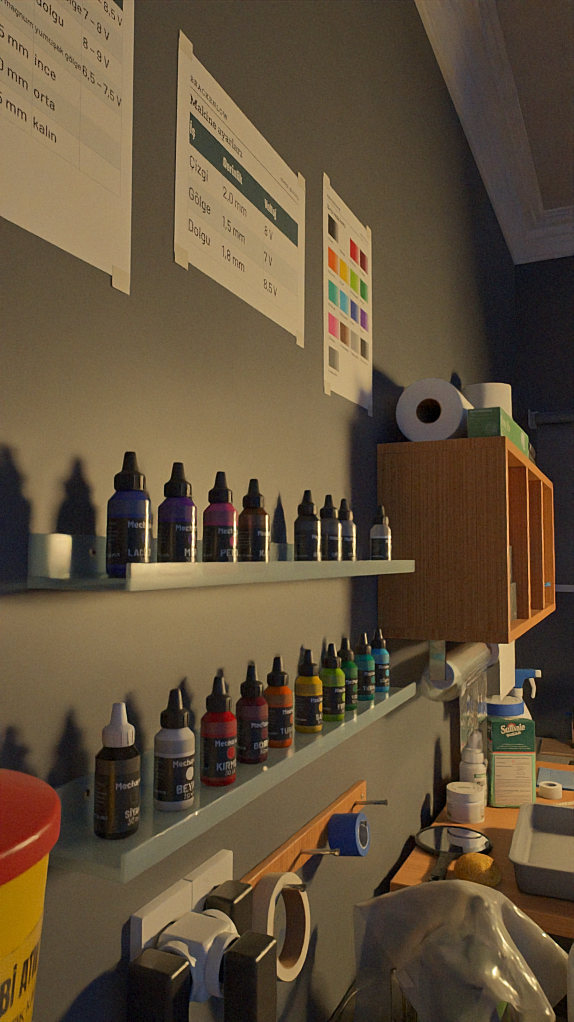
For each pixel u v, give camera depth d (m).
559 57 1.878
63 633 0.525
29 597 0.496
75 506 0.540
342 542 0.916
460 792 1.391
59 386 0.528
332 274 1.035
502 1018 0.793
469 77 1.841
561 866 1.188
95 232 0.567
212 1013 0.697
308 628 0.929
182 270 0.680
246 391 0.791
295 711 0.797
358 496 1.116
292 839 0.855
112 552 0.502
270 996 0.577
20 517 0.490
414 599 1.159
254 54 0.828
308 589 0.932
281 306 0.876
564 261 2.788
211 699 0.615
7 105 0.488
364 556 1.135
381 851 1.176
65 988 0.518
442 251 1.692
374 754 1.156
